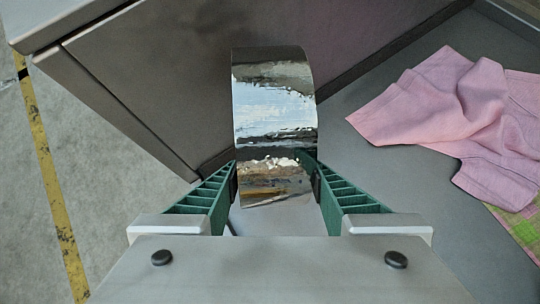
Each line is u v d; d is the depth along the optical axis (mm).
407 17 358
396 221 95
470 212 325
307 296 63
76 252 1253
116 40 164
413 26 391
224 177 155
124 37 165
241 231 355
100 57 166
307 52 289
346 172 368
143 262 77
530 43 412
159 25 172
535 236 304
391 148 374
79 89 174
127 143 1474
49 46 148
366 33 329
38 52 148
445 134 350
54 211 1360
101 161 1449
